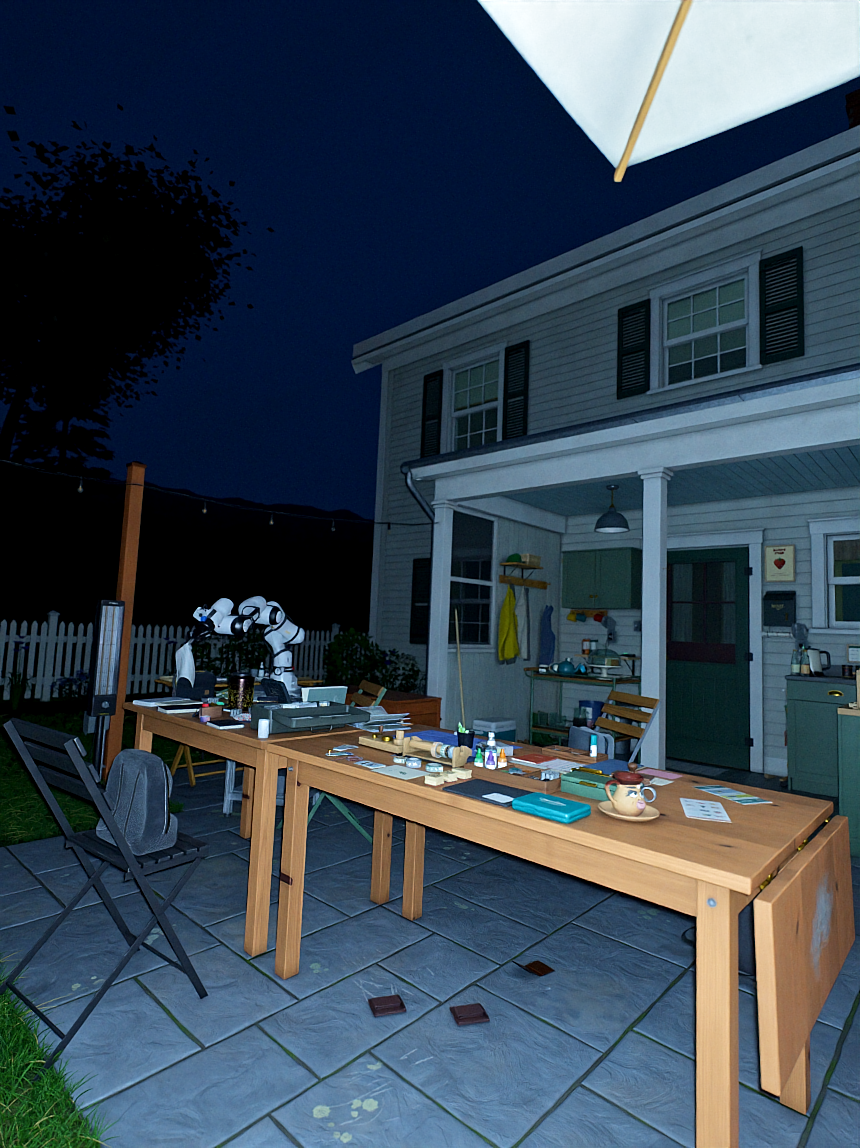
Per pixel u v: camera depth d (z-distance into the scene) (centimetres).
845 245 536.5
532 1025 179.3
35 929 222.0
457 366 839.2
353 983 196.7
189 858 184.8
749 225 591.5
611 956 220.1
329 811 377.1
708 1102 111.0
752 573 559.1
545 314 747.4
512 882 281.5
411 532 867.6
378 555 908.0
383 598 895.1
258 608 328.4
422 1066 160.7
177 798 391.1
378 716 241.6
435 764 178.5
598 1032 177.6
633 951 224.2
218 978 196.3
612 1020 183.3
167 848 185.4
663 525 414.6
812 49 80.9
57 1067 154.9
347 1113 144.1
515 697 626.7
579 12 77.9
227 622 308.5
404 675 850.7
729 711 562.0
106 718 421.8
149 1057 159.8
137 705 281.4
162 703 278.9
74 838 190.4
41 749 176.9
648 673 406.4
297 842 201.9
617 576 624.9
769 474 490.8
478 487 519.8
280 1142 135.4
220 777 448.0
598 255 660.6
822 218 550.9
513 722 566.4
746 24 81.8
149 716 282.4
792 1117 148.6
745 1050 172.4
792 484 518.5
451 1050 167.4
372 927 234.1
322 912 244.4
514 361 772.1
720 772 535.2
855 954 228.8
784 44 81.7
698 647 602.0
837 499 522.4
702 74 89.6
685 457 402.8
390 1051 165.8
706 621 584.5
